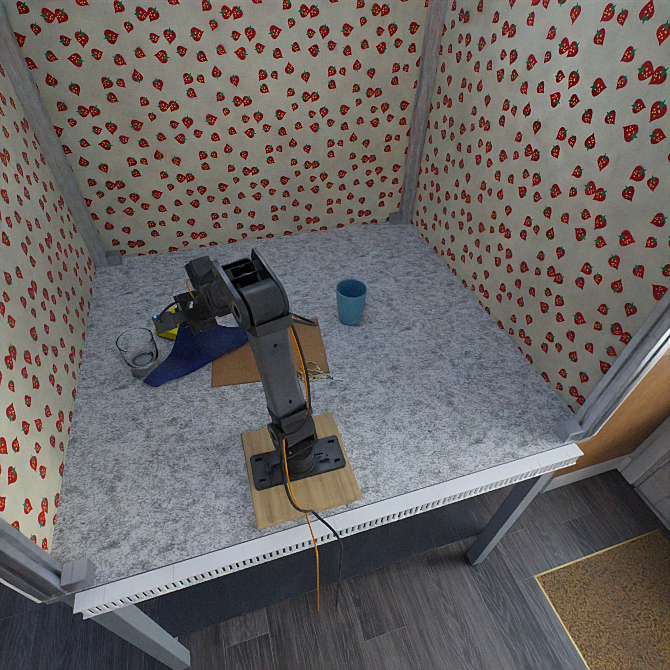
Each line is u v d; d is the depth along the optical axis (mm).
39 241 976
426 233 1523
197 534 783
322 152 1374
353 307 1138
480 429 961
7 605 1468
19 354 786
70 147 1155
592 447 1583
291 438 768
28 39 983
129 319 1201
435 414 988
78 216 1249
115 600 708
